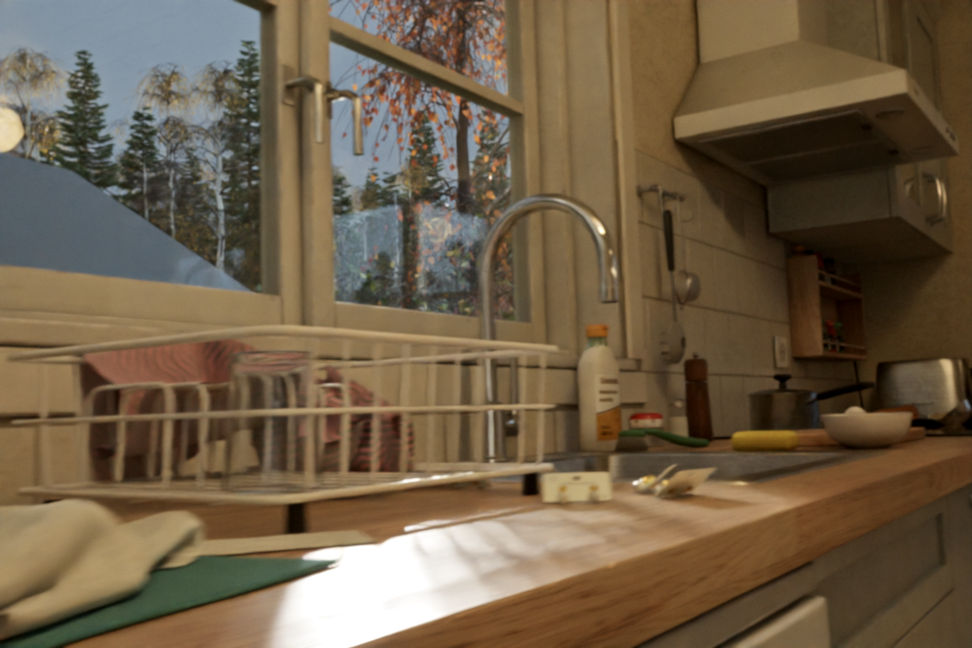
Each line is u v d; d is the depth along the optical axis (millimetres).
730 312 2349
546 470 811
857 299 3091
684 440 1610
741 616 590
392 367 1277
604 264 1231
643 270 1957
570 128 1947
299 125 1384
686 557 499
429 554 482
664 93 2130
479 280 1340
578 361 1686
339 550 507
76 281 1076
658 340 1989
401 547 511
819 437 1557
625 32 1963
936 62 3117
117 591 353
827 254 3018
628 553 464
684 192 2168
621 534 535
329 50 1450
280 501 570
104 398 813
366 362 965
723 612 568
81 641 311
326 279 1368
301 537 549
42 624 310
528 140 1907
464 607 346
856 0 2523
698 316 2177
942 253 3073
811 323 2685
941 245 2921
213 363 871
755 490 786
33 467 868
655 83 2094
